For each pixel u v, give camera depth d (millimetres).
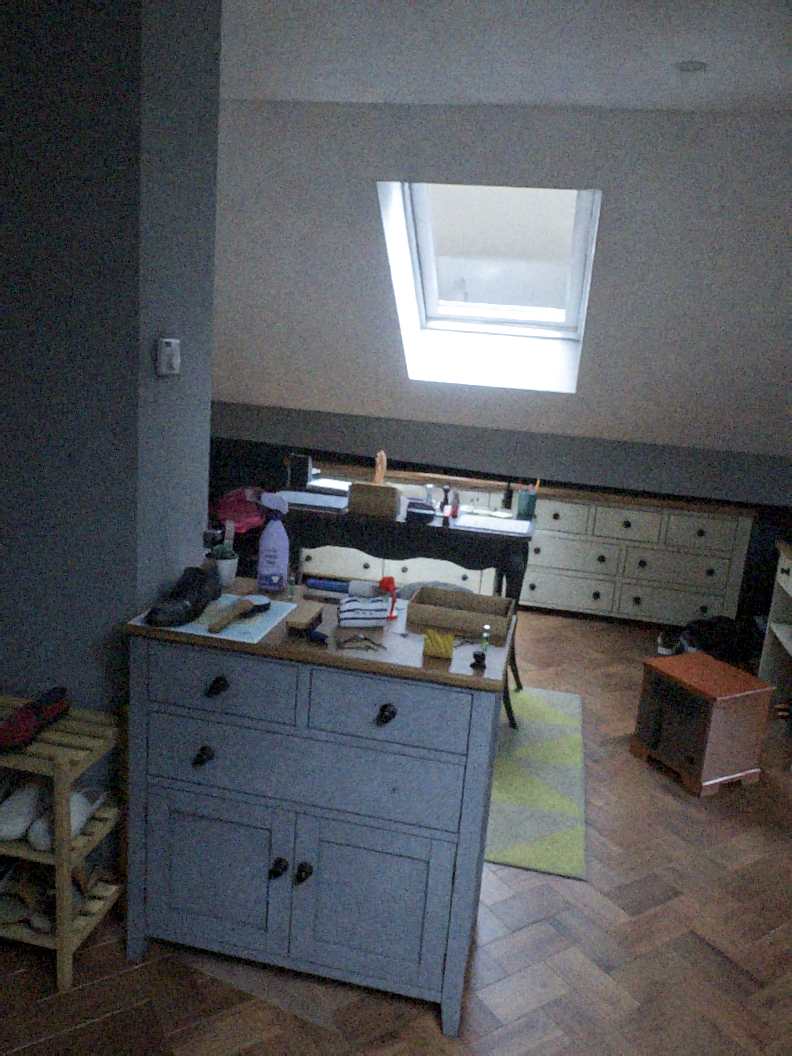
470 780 1740
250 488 5173
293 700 1789
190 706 1846
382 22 2190
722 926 2318
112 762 2132
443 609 1943
